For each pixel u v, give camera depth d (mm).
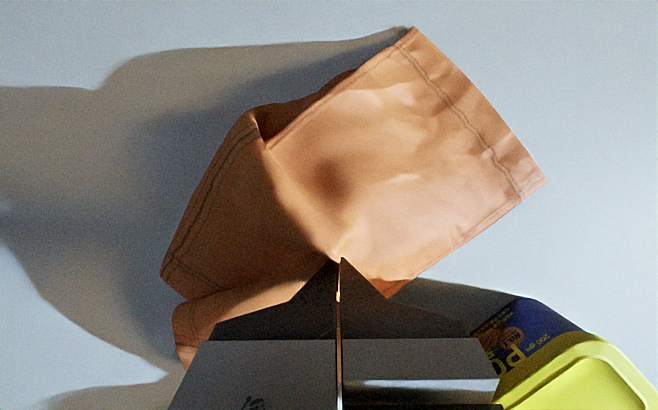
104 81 185
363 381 63
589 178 159
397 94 156
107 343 200
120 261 194
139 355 198
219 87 178
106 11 181
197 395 61
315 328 79
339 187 140
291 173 146
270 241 153
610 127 156
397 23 164
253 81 175
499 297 170
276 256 162
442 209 156
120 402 203
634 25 151
